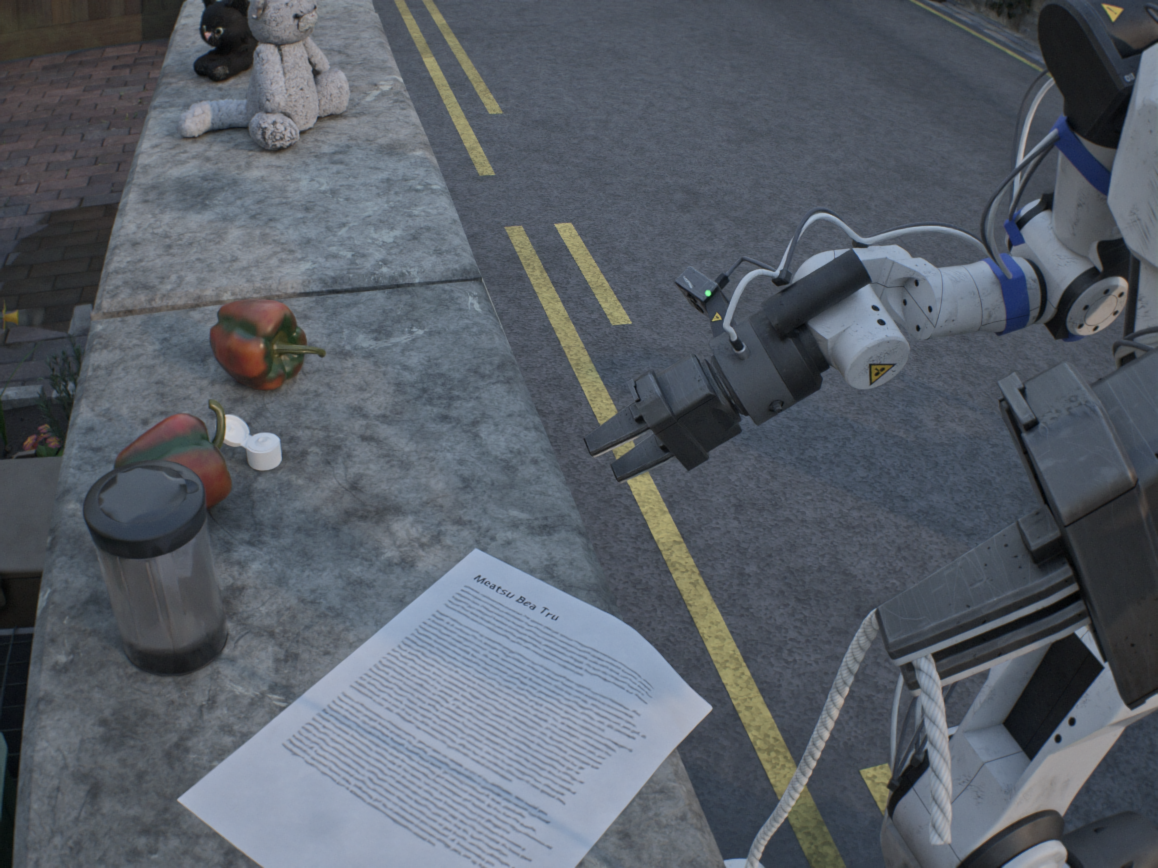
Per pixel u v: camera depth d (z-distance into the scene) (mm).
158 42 5382
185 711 667
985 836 935
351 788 631
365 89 1710
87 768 618
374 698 691
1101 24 779
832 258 997
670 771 656
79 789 604
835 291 942
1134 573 282
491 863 594
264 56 1421
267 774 632
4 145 4116
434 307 1115
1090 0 791
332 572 788
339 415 949
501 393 994
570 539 835
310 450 906
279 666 708
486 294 1157
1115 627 292
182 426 798
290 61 1450
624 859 600
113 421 924
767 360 970
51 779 606
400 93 1683
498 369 1026
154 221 1265
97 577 761
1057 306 1017
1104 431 270
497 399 986
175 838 585
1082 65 808
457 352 1047
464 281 1190
